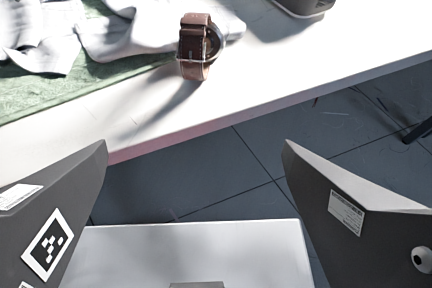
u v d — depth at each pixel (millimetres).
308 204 107
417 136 1122
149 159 1112
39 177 89
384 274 73
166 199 1030
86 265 186
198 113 299
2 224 68
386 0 421
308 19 390
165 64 334
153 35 315
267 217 1009
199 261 190
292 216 1015
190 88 316
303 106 1281
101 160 117
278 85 324
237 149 1151
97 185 114
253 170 1104
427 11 410
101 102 301
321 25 384
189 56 263
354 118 1256
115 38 346
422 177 1117
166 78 323
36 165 261
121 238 196
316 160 106
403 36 378
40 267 83
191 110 300
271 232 202
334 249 94
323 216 98
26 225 76
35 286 83
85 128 284
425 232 60
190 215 1003
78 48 335
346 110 1278
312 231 107
